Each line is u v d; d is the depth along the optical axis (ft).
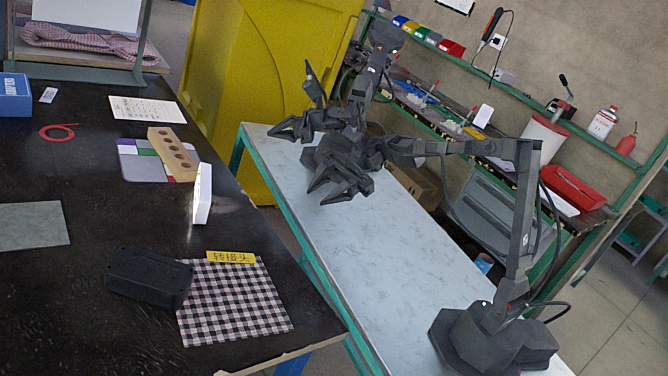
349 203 3.766
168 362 1.975
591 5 6.996
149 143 3.541
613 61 6.815
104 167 3.043
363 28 11.147
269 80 6.534
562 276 7.540
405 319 2.740
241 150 4.500
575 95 7.360
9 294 1.907
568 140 7.516
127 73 4.548
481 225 6.511
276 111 6.951
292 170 3.890
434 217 9.097
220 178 3.514
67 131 3.236
